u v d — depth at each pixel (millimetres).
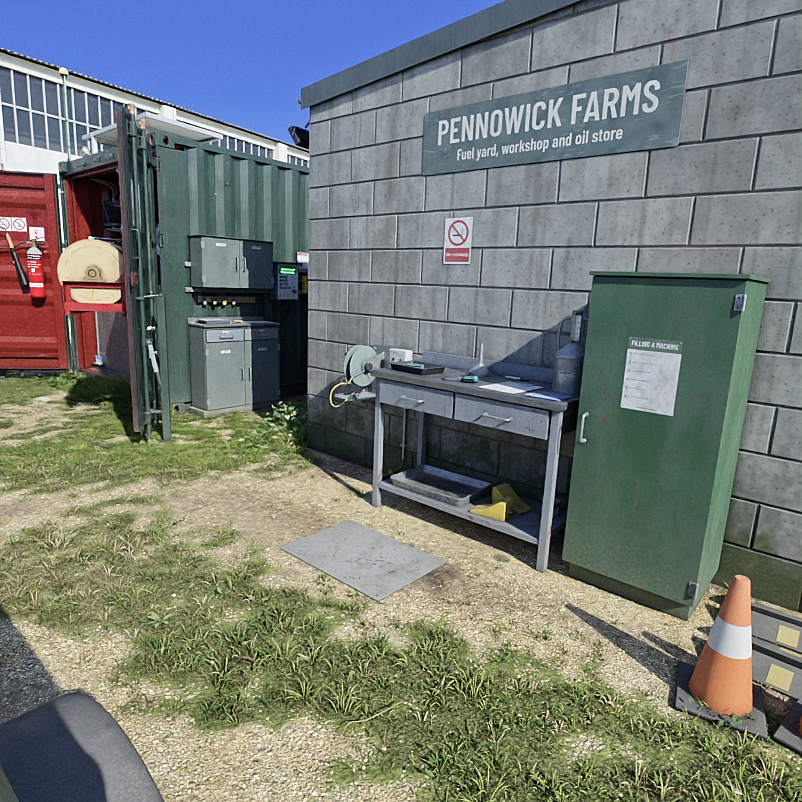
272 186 5847
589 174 2791
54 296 6608
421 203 3499
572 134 2815
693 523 2229
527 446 3235
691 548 2247
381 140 3645
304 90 4020
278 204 5963
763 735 1715
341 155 3898
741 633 1777
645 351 2266
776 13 2213
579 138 2795
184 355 5417
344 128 3846
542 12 2810
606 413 2407
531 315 3103
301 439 4614
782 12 2200
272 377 5886
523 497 3240
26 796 774
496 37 3027
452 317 3457
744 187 2367
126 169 3830
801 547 2400
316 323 4304
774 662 2019
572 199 2865
